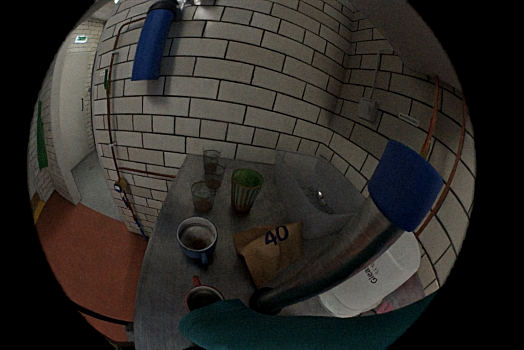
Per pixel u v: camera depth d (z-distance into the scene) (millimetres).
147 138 556
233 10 330
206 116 562
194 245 256
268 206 431
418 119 189
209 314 105
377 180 54
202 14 319
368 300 104
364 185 424
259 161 711
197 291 157
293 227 279
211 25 359
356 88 458
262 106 575
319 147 718
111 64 289
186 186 419
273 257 234
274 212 413
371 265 127
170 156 625
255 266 217
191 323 79
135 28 255
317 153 736
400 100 250
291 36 418
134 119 495
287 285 116
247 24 377
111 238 721
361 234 58
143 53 269
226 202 406
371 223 54
